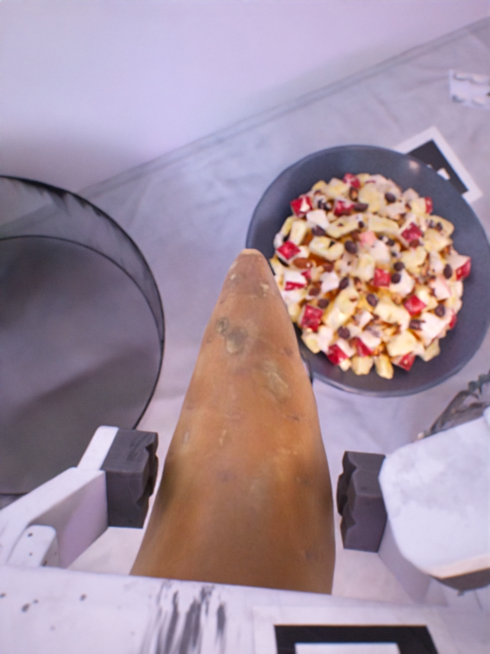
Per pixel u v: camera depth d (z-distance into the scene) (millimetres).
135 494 110
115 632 67
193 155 490
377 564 433
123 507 112
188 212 476
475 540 62
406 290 410
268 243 436
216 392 124
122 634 67
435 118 552
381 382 418
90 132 392
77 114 365
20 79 307
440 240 437
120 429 120
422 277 426
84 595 72
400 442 462
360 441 455
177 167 484
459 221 467
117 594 72
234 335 129
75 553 106
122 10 301
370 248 415
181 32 345
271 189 430
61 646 65
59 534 100
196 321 454
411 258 419
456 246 470
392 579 433
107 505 112
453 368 423
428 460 72
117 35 317
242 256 141
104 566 396
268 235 436
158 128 438
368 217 433
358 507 109
